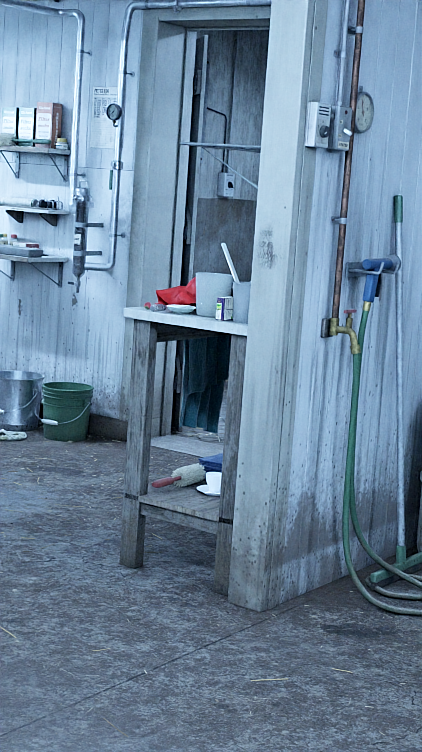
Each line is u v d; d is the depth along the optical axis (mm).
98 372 6414
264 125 3771
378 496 4485
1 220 6725
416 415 4643
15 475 5463
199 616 3855
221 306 3985
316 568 4189
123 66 6047
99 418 6400
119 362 6328
